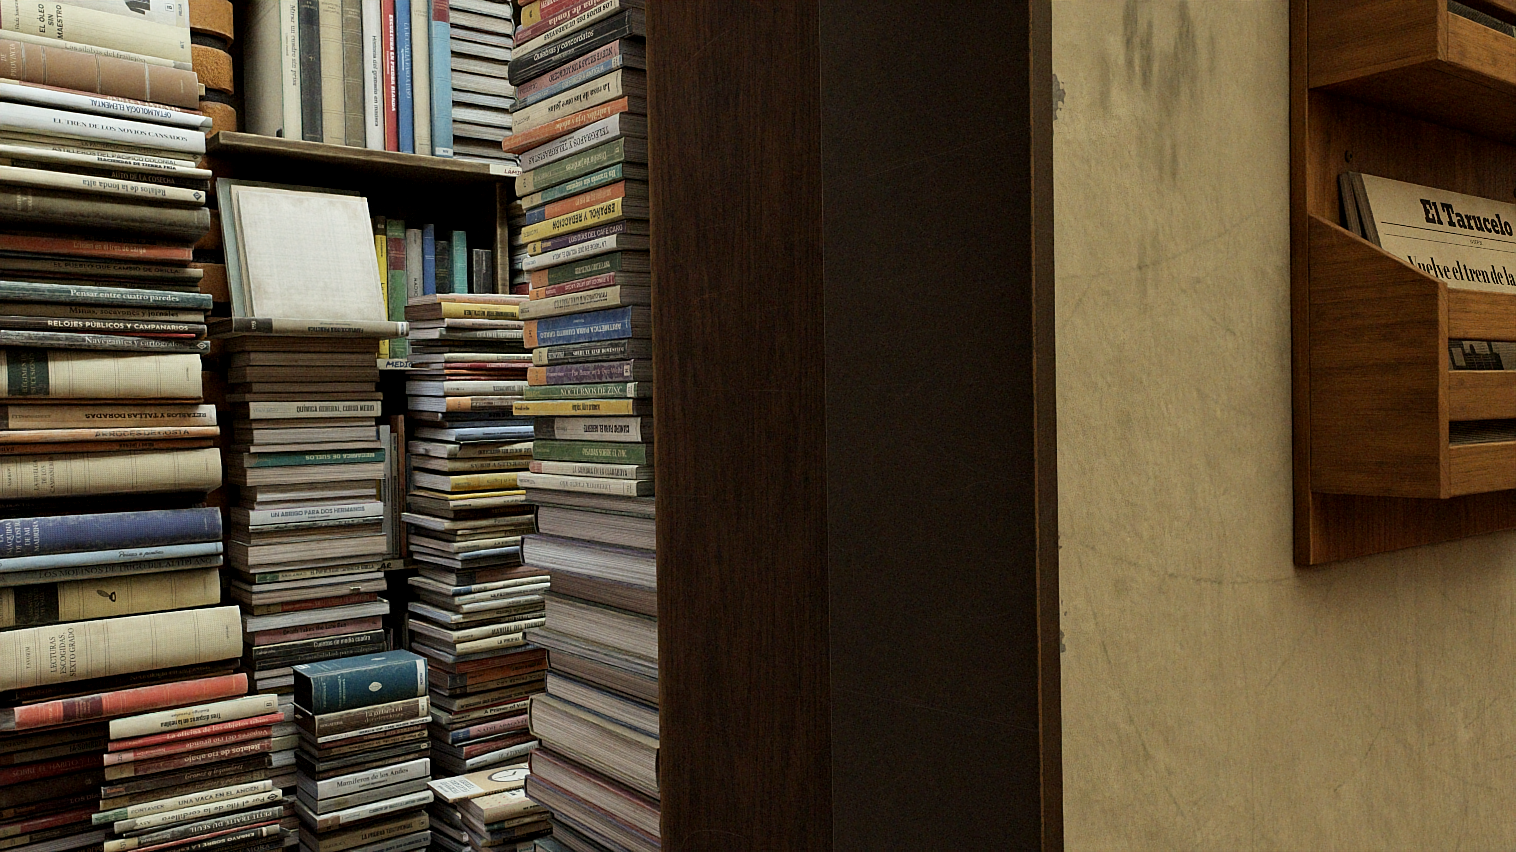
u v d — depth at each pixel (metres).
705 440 0.928
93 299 1.454
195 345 1.523
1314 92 0.766
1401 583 0.866
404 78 1.964
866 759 0.709
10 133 1.414
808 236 0.822
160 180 1.515
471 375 1.852
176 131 1.525
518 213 2.113
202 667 1.479
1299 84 0.764
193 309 1.536
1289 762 0.771
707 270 0.920
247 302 1.753
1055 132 0.627
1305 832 0.782
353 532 1.823
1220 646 0.722
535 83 1.197
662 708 0.986
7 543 1.367
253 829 1.445
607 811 1.117
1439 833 0.901
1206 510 0.714
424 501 1.859
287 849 1.762
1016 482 0.612
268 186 1.851
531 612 1.902
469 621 1.836
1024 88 0.603
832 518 0.729
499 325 1.882
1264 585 0.753
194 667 1.473
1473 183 0.910
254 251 1.776
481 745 1.862
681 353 0.952
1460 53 0.716
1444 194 0.844
